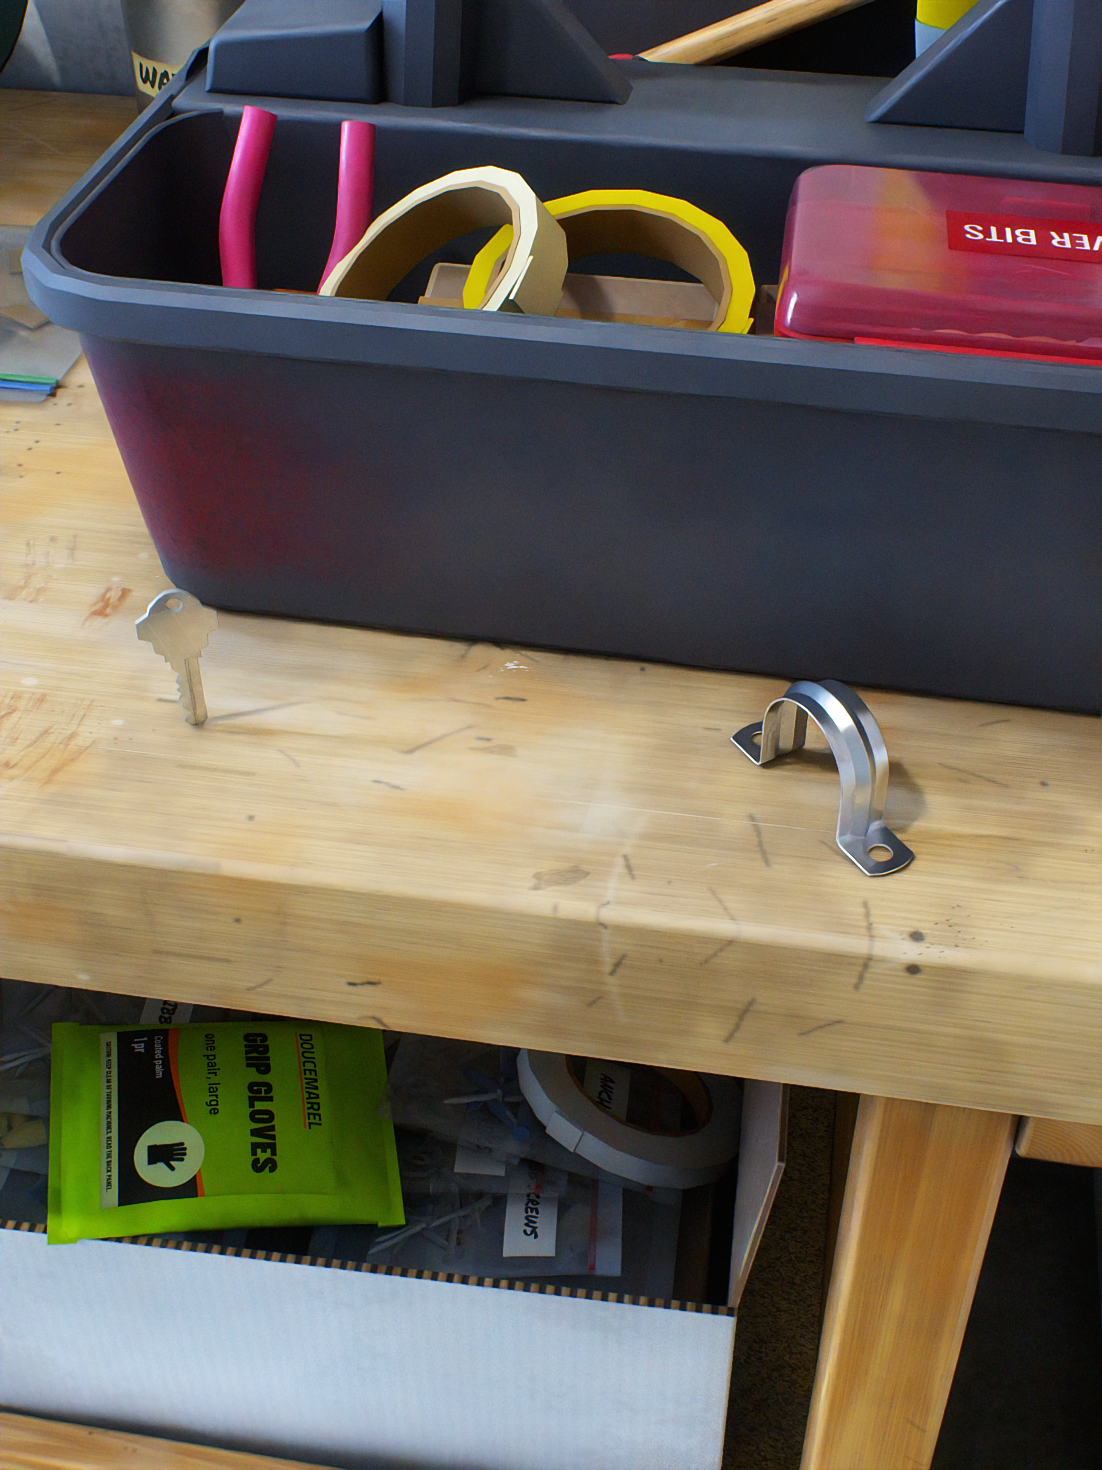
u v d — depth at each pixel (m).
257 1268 0.763
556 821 0.551
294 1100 0.802
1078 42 0.574
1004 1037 0.525
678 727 0.584
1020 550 0.541
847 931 0.516
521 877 0.533
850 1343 0.662
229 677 0.605
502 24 0.621
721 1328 0.743
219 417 0.566
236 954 0.562
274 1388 0.826
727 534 0.559
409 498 0.575
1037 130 0.597
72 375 0.757
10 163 0.920
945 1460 1.264
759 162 0.607
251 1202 0.773
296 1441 0.856
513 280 0.541
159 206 0.626
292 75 0.631
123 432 0.584
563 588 0.589
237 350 0.534
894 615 0.569
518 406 0.540
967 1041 0.529
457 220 0.597
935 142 0.605
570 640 0.605
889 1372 0.670
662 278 0.639
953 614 0.564
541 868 0.536
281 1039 0.827
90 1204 0.762
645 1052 0.558
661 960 0.530
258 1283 0.770
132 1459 0.849
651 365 0.509
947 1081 0.542
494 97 0.637
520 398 0.538
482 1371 0.791
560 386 0.532
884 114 0.615
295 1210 0.778
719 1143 0.844
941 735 0.580
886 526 0.545
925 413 0.501
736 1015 0.539
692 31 0.777
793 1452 0.918
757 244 0.626
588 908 0.524
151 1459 0.849
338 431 0.561
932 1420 0.686
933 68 0.602
